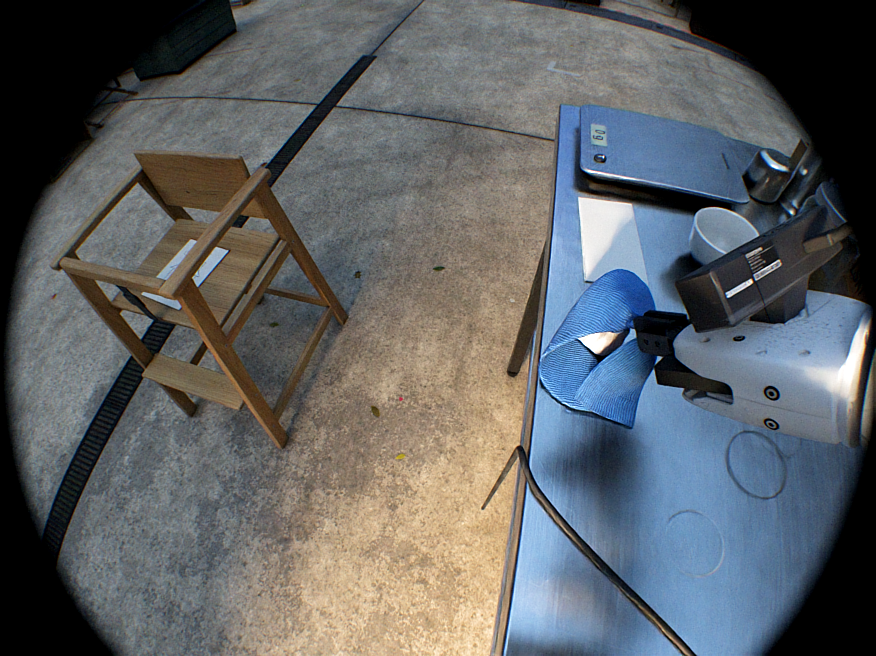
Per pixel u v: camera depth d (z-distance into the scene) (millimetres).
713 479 320
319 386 1371
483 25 3036
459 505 1167
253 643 983
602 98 2361
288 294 1399
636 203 495
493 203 1828
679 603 274
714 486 317
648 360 322
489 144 2076
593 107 581
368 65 2628
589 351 380
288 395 1215
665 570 286
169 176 888
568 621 272
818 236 167
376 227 1760
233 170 820
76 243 770
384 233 1740
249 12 3632
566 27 3048
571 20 3159
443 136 2121
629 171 495
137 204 1930
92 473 1214
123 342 981
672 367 237
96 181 2092
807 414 160
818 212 183
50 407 1339
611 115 569
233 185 863
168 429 1296
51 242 1838
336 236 1737
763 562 283
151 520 1143
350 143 2108
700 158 516
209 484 1203
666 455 332
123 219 1874
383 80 2499
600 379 342
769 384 173
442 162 1996
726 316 168
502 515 1151
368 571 1081
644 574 286
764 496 310
